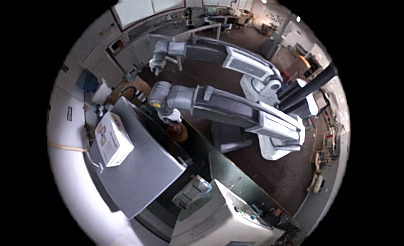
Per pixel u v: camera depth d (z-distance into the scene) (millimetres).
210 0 940
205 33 2249
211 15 1590
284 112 471
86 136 424
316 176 1121
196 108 238
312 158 1371
